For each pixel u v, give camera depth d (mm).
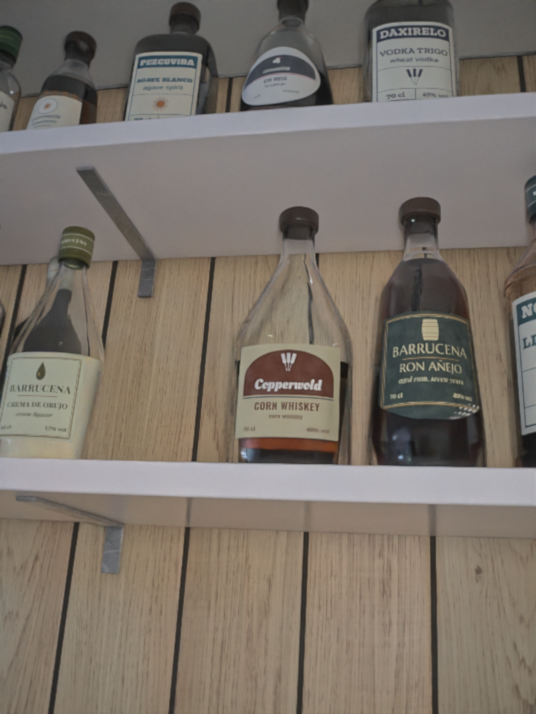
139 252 786
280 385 533
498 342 704
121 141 602
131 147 607
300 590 653
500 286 725
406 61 629
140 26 820
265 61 667
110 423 748
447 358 511
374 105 567
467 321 538
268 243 758
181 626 661
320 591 649
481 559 633
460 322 530
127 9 796
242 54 856
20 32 837
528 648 600
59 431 565
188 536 691
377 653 621
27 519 727
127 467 493
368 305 744
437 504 449
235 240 755
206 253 788
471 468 451
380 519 541
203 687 636
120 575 688
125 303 799
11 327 817
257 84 657
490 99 550
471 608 620
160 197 681
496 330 709
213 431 724
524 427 506
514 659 599
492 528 563
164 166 631
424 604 628
